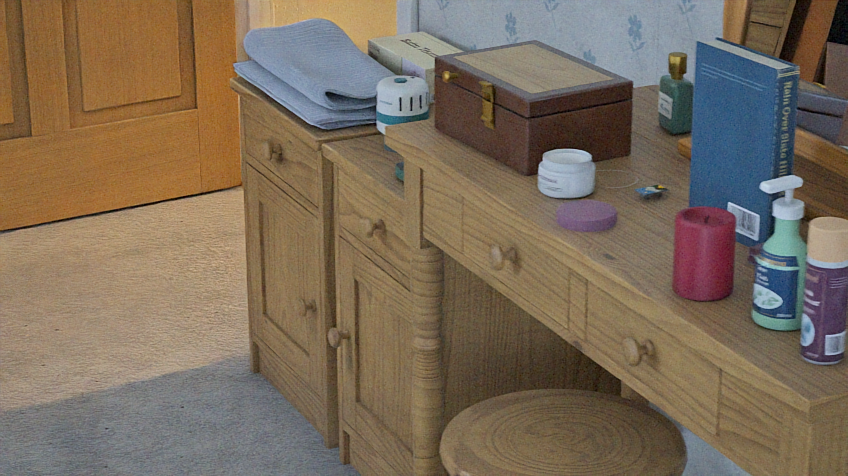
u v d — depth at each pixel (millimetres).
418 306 2939
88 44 4551
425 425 2999
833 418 2062
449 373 3133
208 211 4716
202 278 4334
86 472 3512
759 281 2197
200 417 3710
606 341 2450
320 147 3371
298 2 5031
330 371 3537
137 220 4662
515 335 3165
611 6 3183
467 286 3096
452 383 3141
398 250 3166
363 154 3290
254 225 3745
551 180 2588
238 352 3977
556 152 2632
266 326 3776
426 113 3284
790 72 2337
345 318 3413
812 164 2647
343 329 3429
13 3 4440
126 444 3610
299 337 3650
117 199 4703
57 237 4564
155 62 4648
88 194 4661
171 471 3514
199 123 4749
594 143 2714
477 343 3138
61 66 4530
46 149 4574
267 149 3539
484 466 2557
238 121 4799
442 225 2819
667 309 2260
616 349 2431
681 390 2310
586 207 2520
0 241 4542
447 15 3713
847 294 2098
